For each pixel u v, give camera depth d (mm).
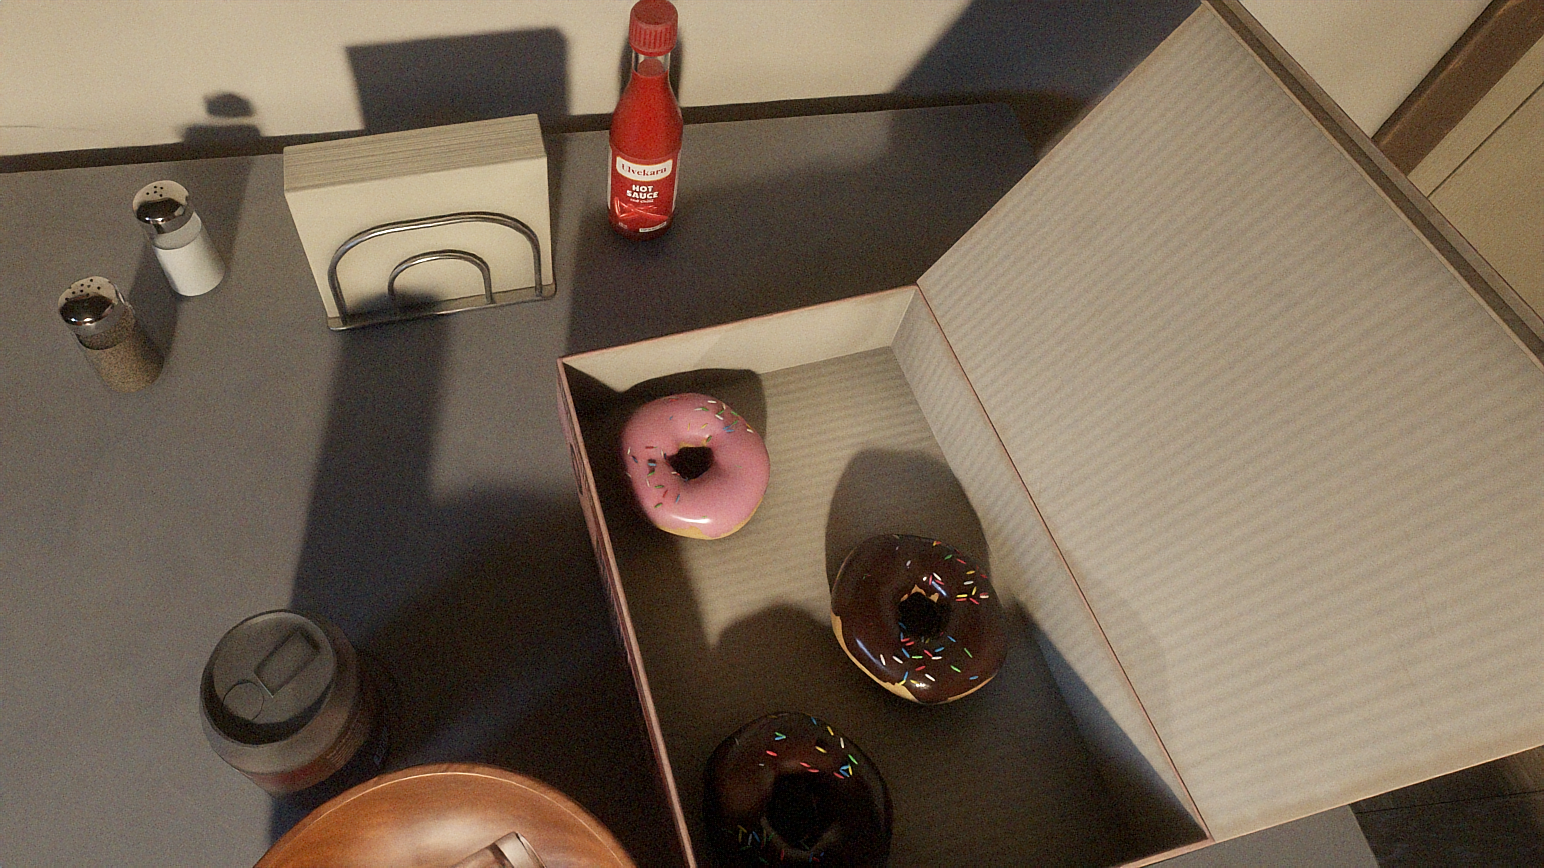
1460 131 921
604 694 534
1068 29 783
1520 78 871
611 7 721
